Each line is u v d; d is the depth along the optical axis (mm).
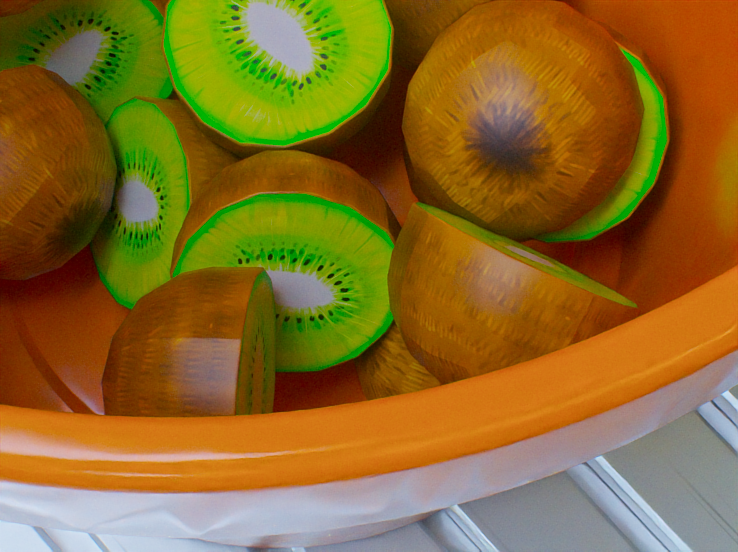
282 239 418
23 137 439
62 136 444
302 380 485
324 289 428
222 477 203
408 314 397
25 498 214
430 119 415
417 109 419
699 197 415
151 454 203
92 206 455
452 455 205
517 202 413
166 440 204
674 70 449
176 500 209
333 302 431
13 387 486
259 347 409
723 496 482
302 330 436
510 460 216
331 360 442
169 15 440
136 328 394
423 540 478
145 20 473
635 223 482
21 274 458
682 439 486
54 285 493
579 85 407
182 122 453
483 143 408
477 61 409
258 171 416
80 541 489
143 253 464
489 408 205
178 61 437
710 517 480
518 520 479
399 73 512
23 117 441
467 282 384
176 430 204
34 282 493
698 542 478
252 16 439
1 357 489
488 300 382
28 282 493
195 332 386
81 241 460
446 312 387
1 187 438
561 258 496
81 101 459
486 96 406
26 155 439
